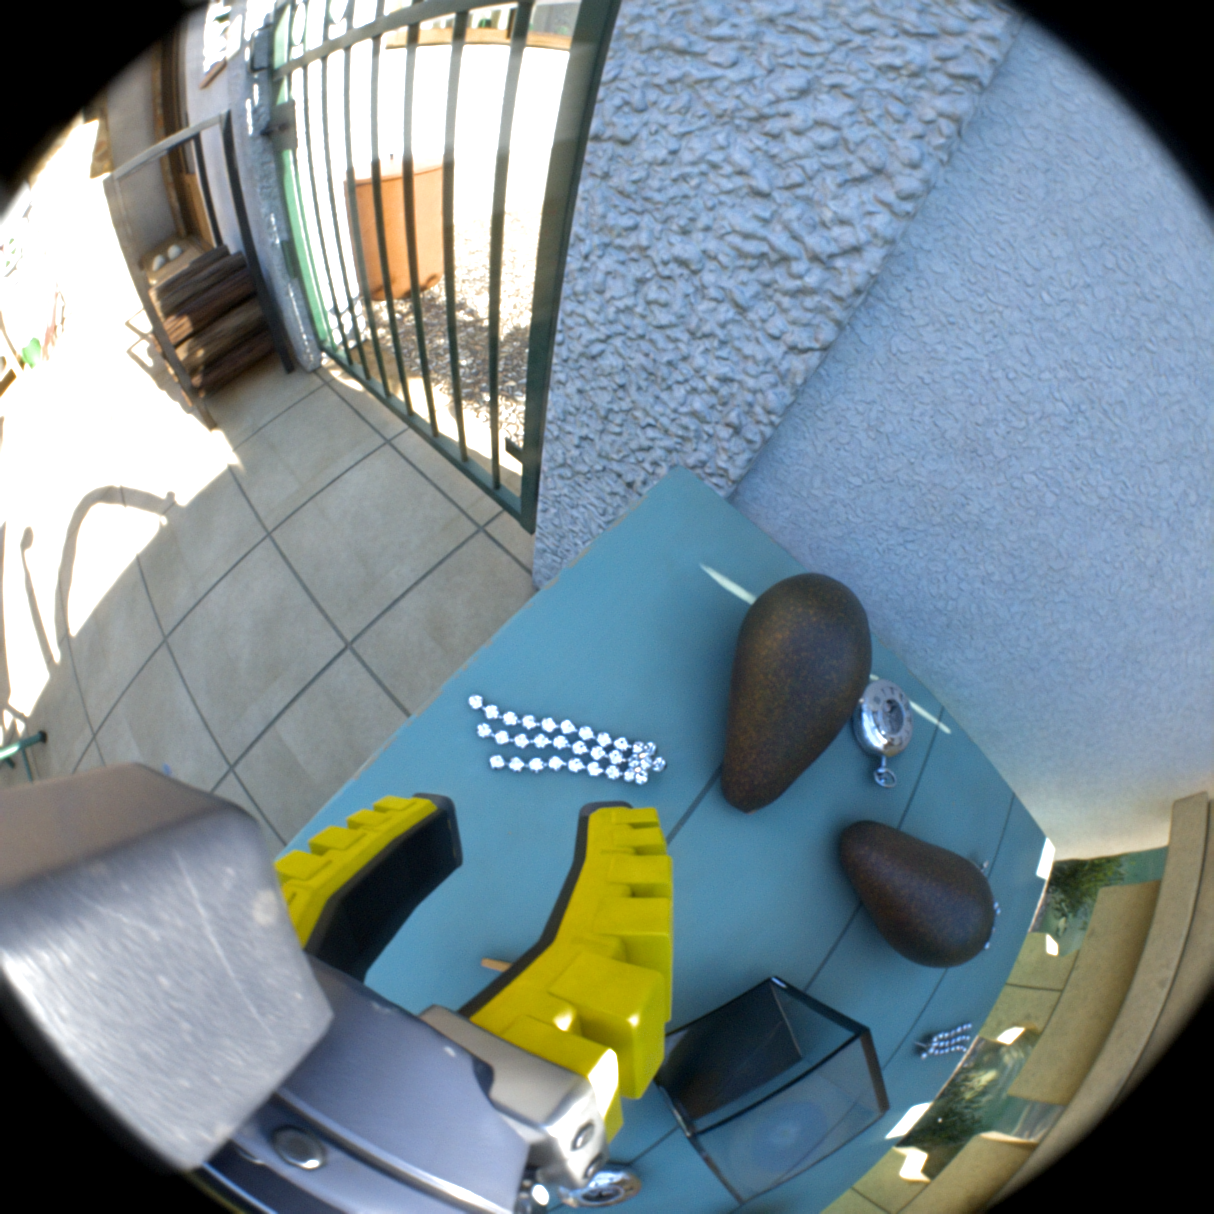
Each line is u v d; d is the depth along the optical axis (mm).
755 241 180
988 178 76
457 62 168
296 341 811
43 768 331
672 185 178
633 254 231
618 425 365
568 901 61
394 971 130
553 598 217
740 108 118
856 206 131
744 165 146
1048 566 182
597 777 186
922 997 151
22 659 383
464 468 753
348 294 595
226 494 731
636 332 281
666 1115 112
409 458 854
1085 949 119
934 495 223
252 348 759
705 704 209
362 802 160
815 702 160
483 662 197
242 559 690
